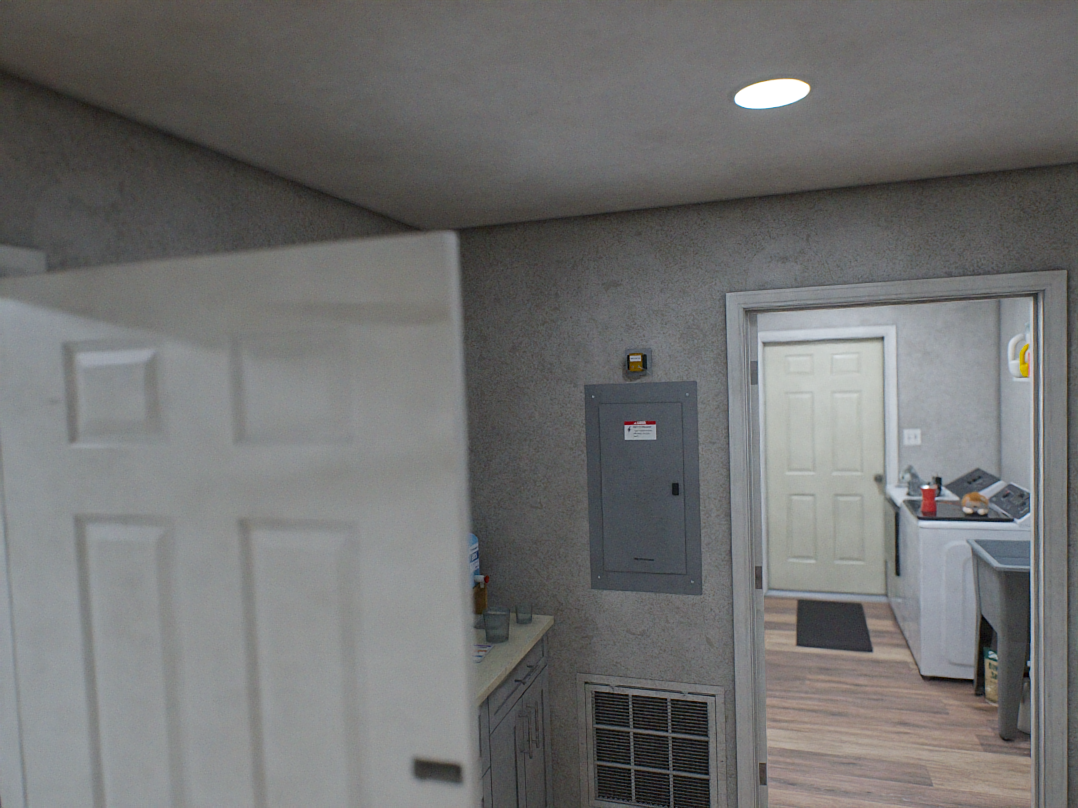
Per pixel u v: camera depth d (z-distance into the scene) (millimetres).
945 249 2401
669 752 2805
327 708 1143
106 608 1274
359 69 1411
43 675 1329
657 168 2167
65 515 1290
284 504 1145
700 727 2779
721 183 2368
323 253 1097
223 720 1207
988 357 5320
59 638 1312
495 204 2542
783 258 2557
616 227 2732
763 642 2787
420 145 1878
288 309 1122
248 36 1262
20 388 1305
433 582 1072
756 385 2739
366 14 1201
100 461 1257
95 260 1533
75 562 1289
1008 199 2337
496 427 2928
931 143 2019
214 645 1204
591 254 2767
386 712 1110
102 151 1554
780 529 5932
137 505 1237
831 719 3789
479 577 2781
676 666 2759
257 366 1146
